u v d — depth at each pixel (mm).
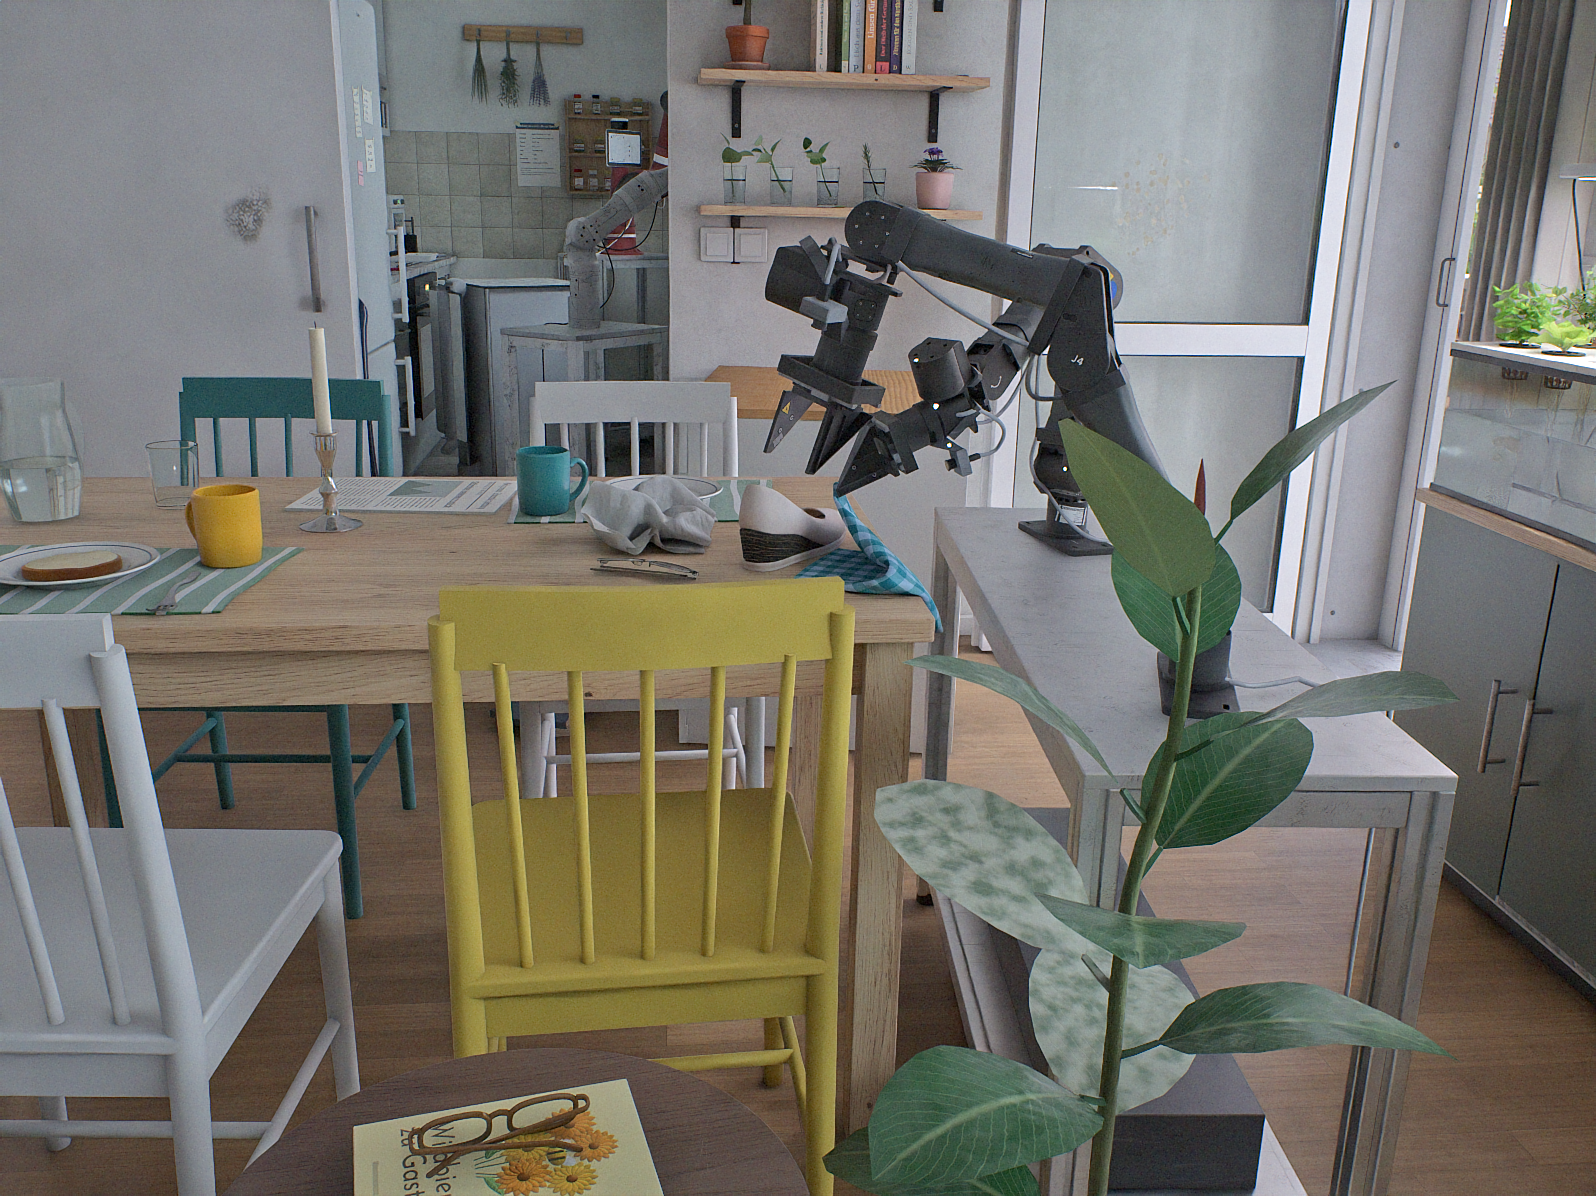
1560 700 2196
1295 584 3847
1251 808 947
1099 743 1293
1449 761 2505
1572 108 2404
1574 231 2459
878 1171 840
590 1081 1152
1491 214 2597
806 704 2441
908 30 3335
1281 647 1586
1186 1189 1543
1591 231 2625
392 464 2589
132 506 2077
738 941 1458
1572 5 2397
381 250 4850
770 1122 1868
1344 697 827
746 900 1543
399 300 5266
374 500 2125
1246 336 3629
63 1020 1295
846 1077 1827
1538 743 2252
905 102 3553
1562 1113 1920
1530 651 2270
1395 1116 1338
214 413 2563
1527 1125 1893
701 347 3680
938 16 3501
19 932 1447
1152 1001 1125
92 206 3374
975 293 3713
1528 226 2503
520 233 6807
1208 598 947
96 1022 1295
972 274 1378
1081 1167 1346
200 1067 1294
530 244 6827
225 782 2753
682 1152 1068
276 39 3309
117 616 1548
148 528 1946
